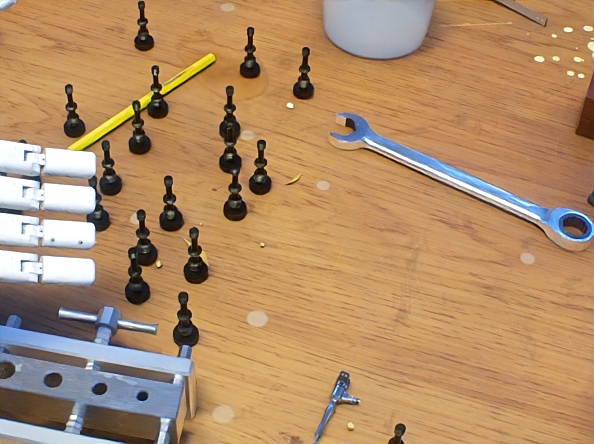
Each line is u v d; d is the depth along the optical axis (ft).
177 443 1.742
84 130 2.442
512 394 1.970
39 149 1.726
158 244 2.207
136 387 1.719
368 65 2.673
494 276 2.184
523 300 2.140
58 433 1.681
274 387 1.963
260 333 2.053
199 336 2.041
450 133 2.501
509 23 2.846
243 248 2.210
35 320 2.046
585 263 2.220
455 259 2.214
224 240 2.224
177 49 2.687
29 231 1.676
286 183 2.354
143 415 1.688
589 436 1.903
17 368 1.731
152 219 2.257
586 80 2.683
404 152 2.407
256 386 1.963
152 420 1.695
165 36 2.726
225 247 2.210
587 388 1.983
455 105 2.577
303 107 2.543
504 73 2.681
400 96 2.590
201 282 2.139
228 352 2.017
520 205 2.299
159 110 2.482
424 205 2.324
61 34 2.719
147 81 2.589
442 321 2.093
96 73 2.605
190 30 2.748
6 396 1.727
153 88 2.437
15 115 2.481
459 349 2.044
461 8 2.884
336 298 2.125
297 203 2.311
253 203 2.305
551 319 2.106
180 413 1.721
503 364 2.021
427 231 2.268
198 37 2.727
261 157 2.260
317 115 2.524
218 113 2.513
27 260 1.657
